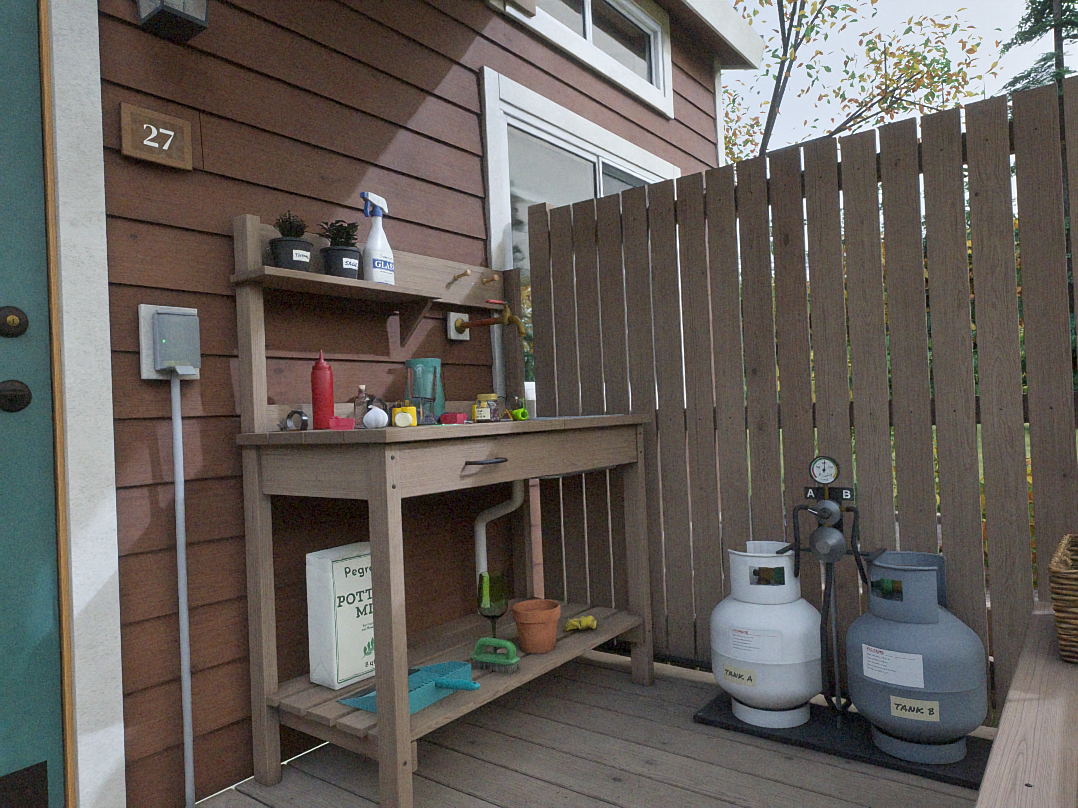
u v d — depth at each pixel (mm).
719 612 2024
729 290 2267
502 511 2363
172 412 1692
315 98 2100
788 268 2156
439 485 1623
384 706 1517
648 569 2345
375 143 2264
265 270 1731
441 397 2136
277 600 1933
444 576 2417
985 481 1863
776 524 2189
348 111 2192
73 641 1524
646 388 2448
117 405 1634
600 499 2565
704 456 2326
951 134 1897
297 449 1709
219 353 1826
